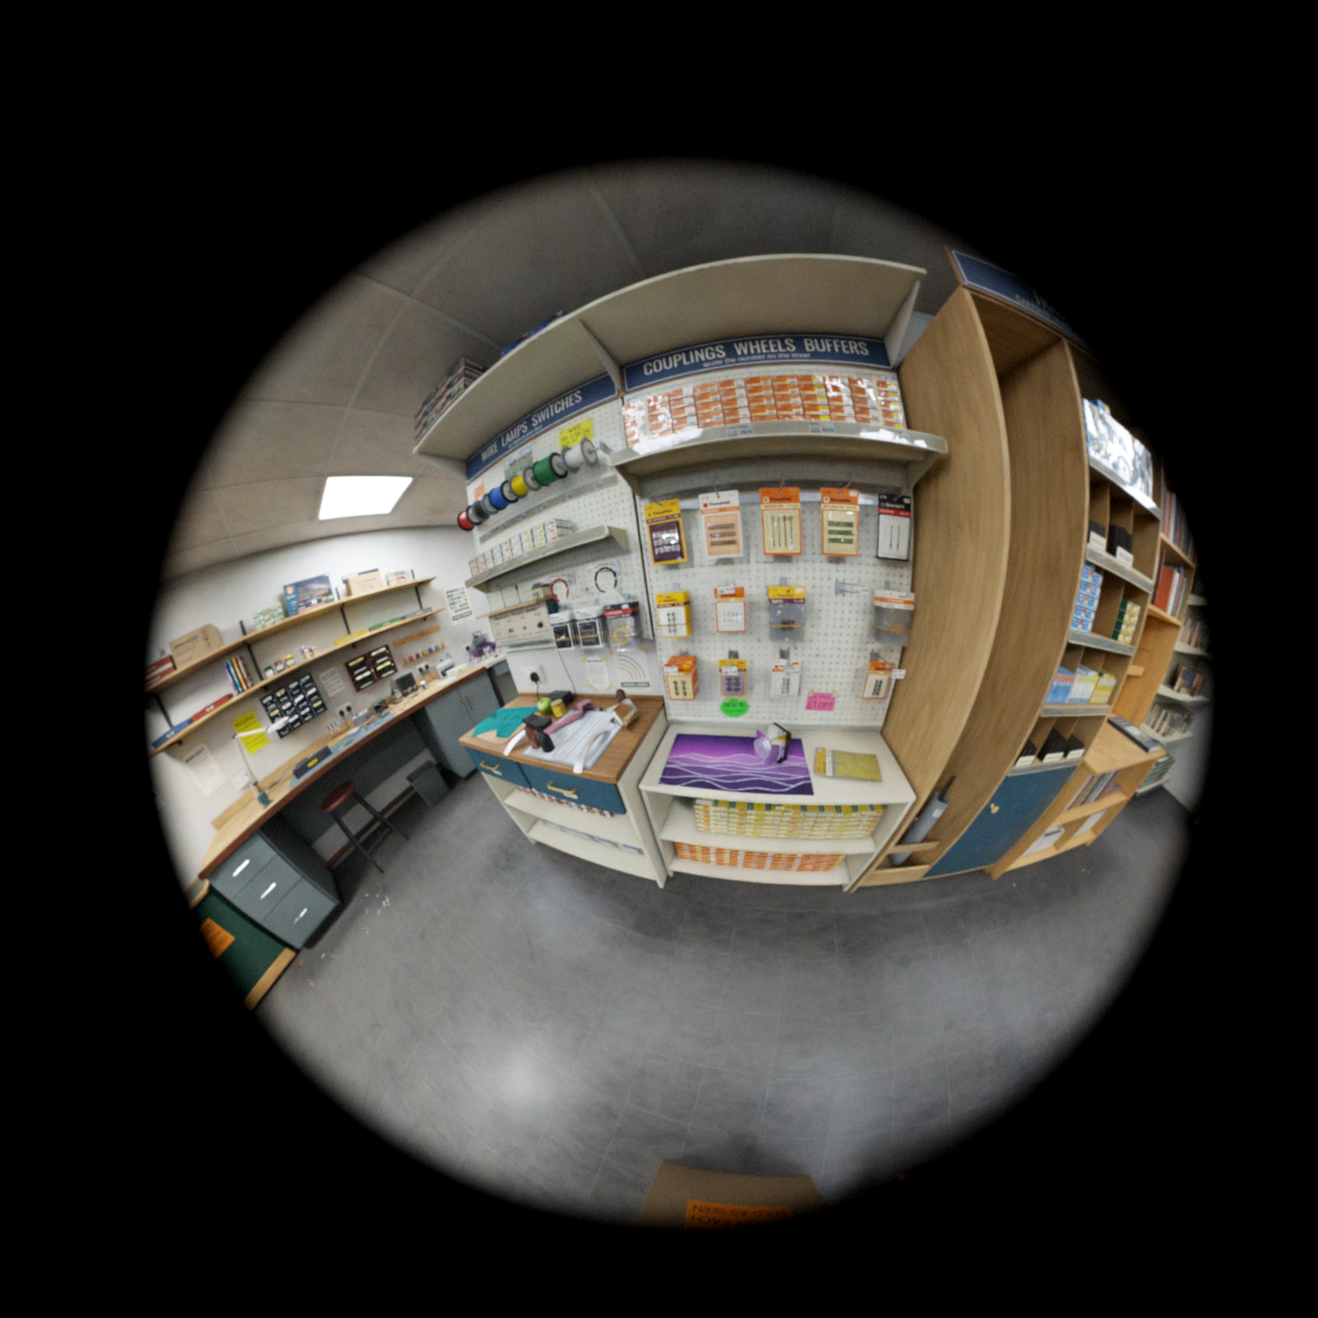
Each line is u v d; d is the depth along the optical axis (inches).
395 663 55.70
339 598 35.94
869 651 27.90
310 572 25.04
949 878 26.74
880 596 23.18
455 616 81.72
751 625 31.96
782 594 25.21
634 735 32.42
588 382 19.00
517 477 24.05
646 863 41.93
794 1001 19.59
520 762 30.92
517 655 45.37
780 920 31.93
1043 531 7.81
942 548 16.04
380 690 53.48
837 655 30.40
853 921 28.04
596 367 16.85
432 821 52.96
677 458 20.22
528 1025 16.35
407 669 63.45
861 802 23.13
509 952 26.94
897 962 19.17
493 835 51.32
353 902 22.76
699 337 13.57
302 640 26.43
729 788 28.45
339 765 37.26
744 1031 17.08
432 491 42.78
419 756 67.38
